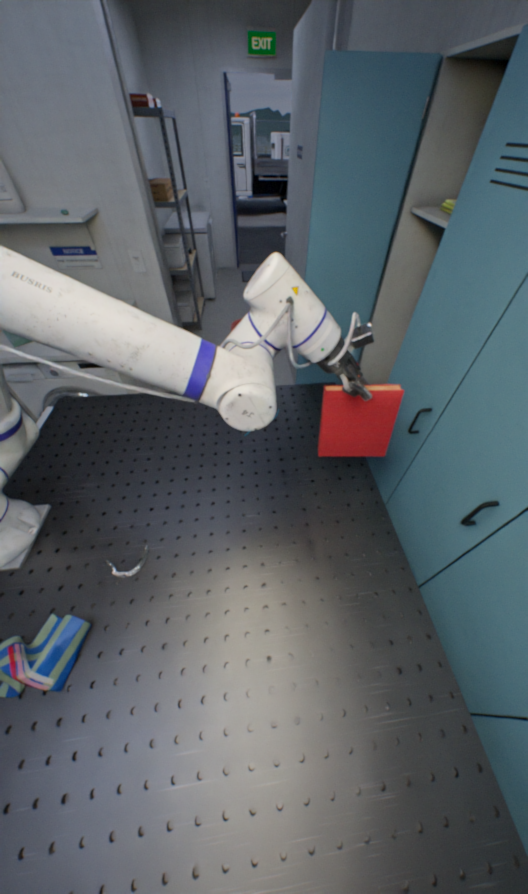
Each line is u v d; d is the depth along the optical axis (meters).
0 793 0.506
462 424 0.720
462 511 0.741
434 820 0.493
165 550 0.799
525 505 0.567
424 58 0.714
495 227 0.592
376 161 0.850
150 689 0.602
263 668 0.628
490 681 0.685
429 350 0.830
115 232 1.573
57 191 1.426
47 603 0.707
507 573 0.618
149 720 0.571
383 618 0.705
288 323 0.492
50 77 1.175
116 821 0.487
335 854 0.469
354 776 0.525
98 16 1.083
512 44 0.605
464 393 0.707
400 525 1.064
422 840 0.479
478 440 0.673
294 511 0.886
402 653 0.650
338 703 0.592
